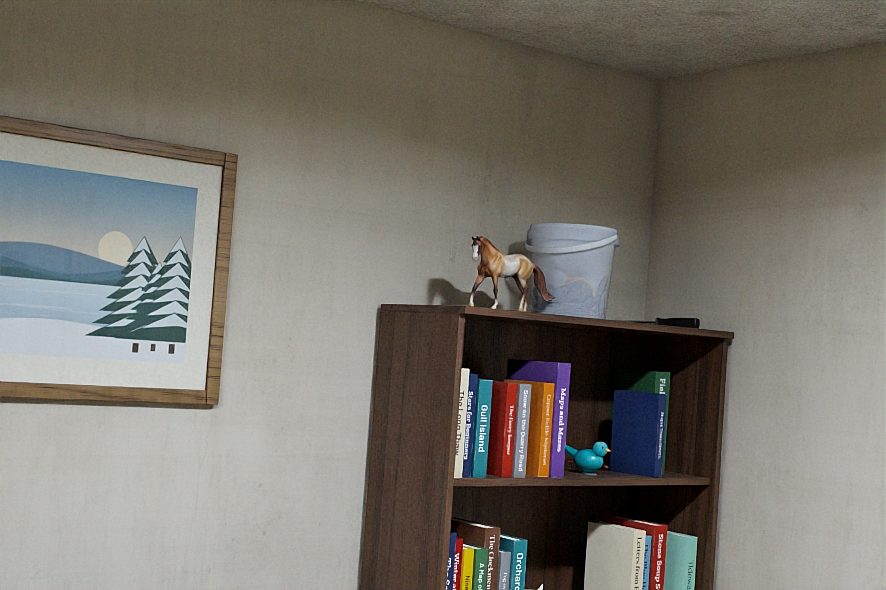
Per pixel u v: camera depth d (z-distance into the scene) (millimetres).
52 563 2392
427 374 2648
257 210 2642
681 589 3027
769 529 2941
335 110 2752
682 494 3109
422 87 2887
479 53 2983
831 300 2858
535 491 3064
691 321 3026
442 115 2920
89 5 2428
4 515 2339
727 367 3078
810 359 2890
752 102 3084
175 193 2522
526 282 3071
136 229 2475
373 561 2746
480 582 2649
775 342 2971
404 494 2677
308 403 2716
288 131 2684
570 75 3151
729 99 3142
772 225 3006
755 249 3040
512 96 3042
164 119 2519
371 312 2809
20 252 2343
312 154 2718
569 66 3149
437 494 2587
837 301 2845
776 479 2937
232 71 2606
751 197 3062
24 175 2346
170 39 2525
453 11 2807
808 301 2907
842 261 2844
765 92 3055
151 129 2503
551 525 3095
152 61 2503
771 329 2983
